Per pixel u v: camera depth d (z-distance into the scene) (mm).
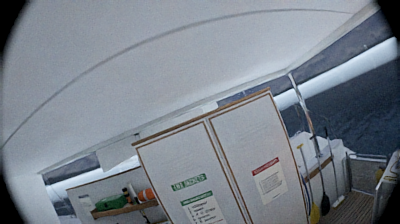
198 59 516
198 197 685
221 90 1241
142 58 364
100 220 1068
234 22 359
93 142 1057
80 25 165
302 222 671
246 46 549
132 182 1164
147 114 989
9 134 226
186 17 281
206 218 668
